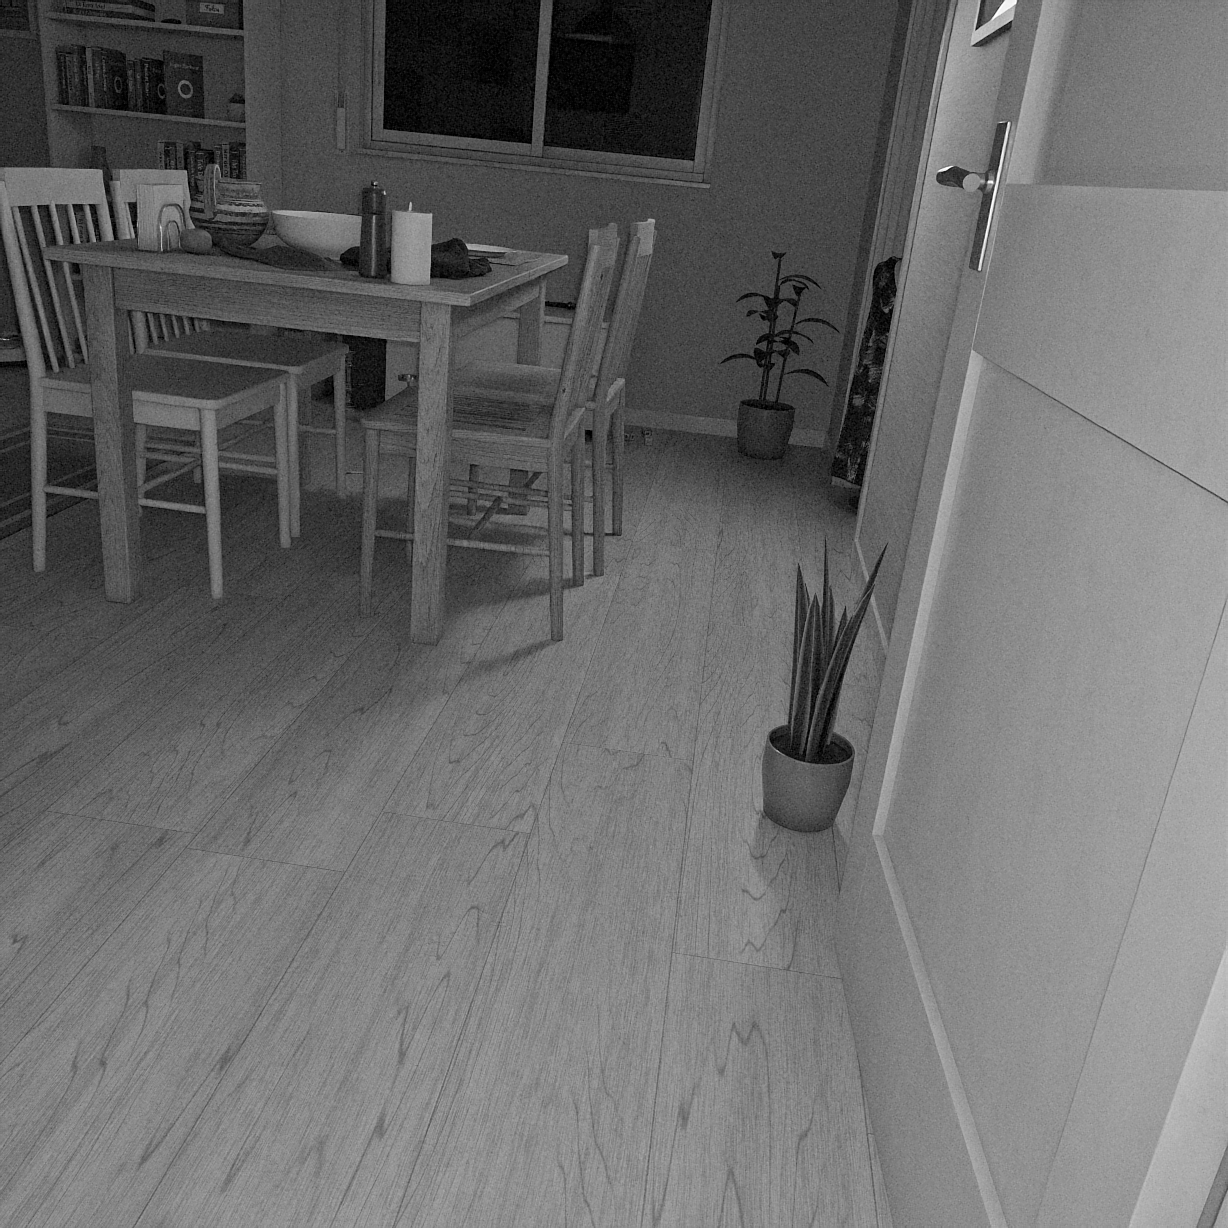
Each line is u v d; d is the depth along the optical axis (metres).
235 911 1.576
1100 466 0.894
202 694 2.167
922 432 2.464
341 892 1.638
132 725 2.032
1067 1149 0.791
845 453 3.756
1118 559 0.843
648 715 2.263
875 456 3.168
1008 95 1.203
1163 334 0.777
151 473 3.489
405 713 2.173
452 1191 1.186
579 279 4.625
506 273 2.600
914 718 1.369
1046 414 1.027
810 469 4.356
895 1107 1.225
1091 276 0.918
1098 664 0.859
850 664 2.603
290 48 4.451
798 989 1.535
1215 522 0.708
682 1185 1.220
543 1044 1.395
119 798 1.810
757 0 4.201
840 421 4.126
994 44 2.229
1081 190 0.961
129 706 2.096
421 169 4.550
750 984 1.535
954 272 2.335
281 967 1.479
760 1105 1.336
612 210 4.517
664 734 2.193
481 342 4.330
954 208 2.434
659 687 2.390
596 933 1.606
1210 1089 0.654
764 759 1.918
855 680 2.521
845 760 1.903
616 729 2.193
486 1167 1.218
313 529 3.137
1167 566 0.765
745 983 1.536
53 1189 1.144
